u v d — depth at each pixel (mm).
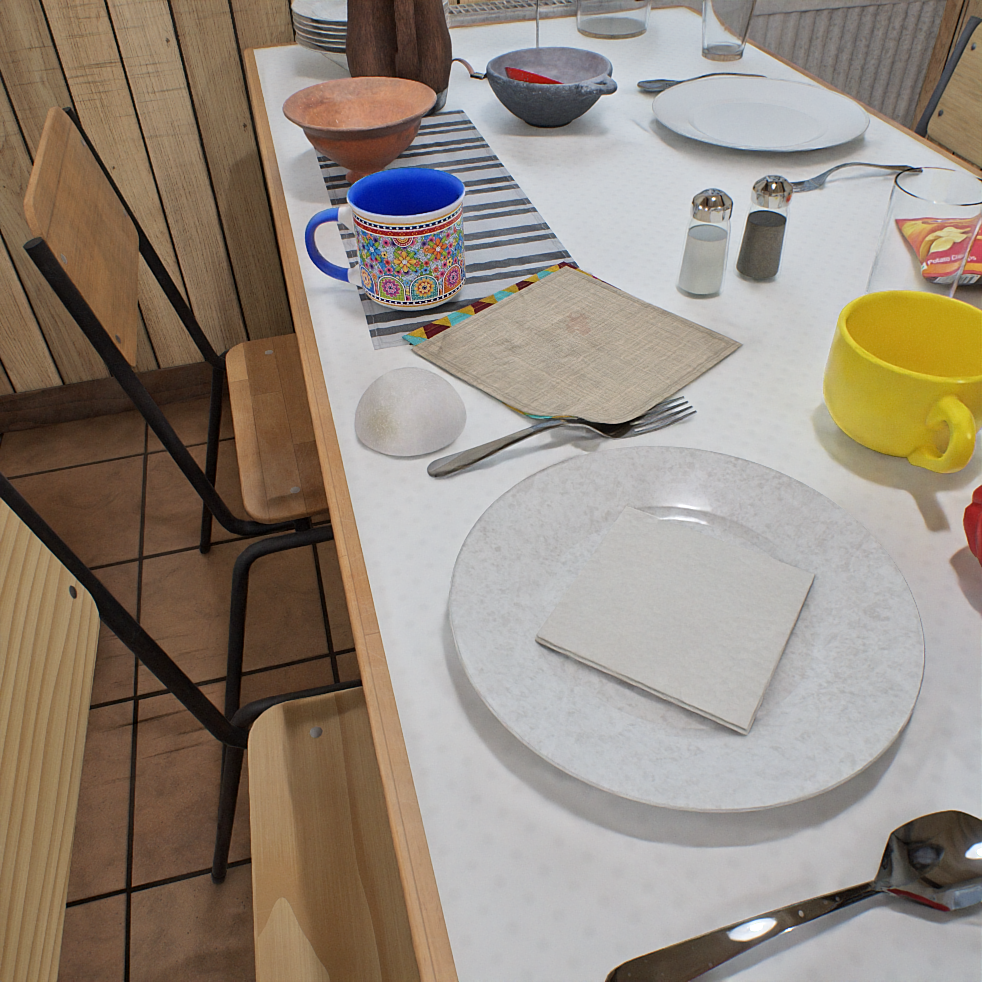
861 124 977
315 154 996
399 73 1008
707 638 453
